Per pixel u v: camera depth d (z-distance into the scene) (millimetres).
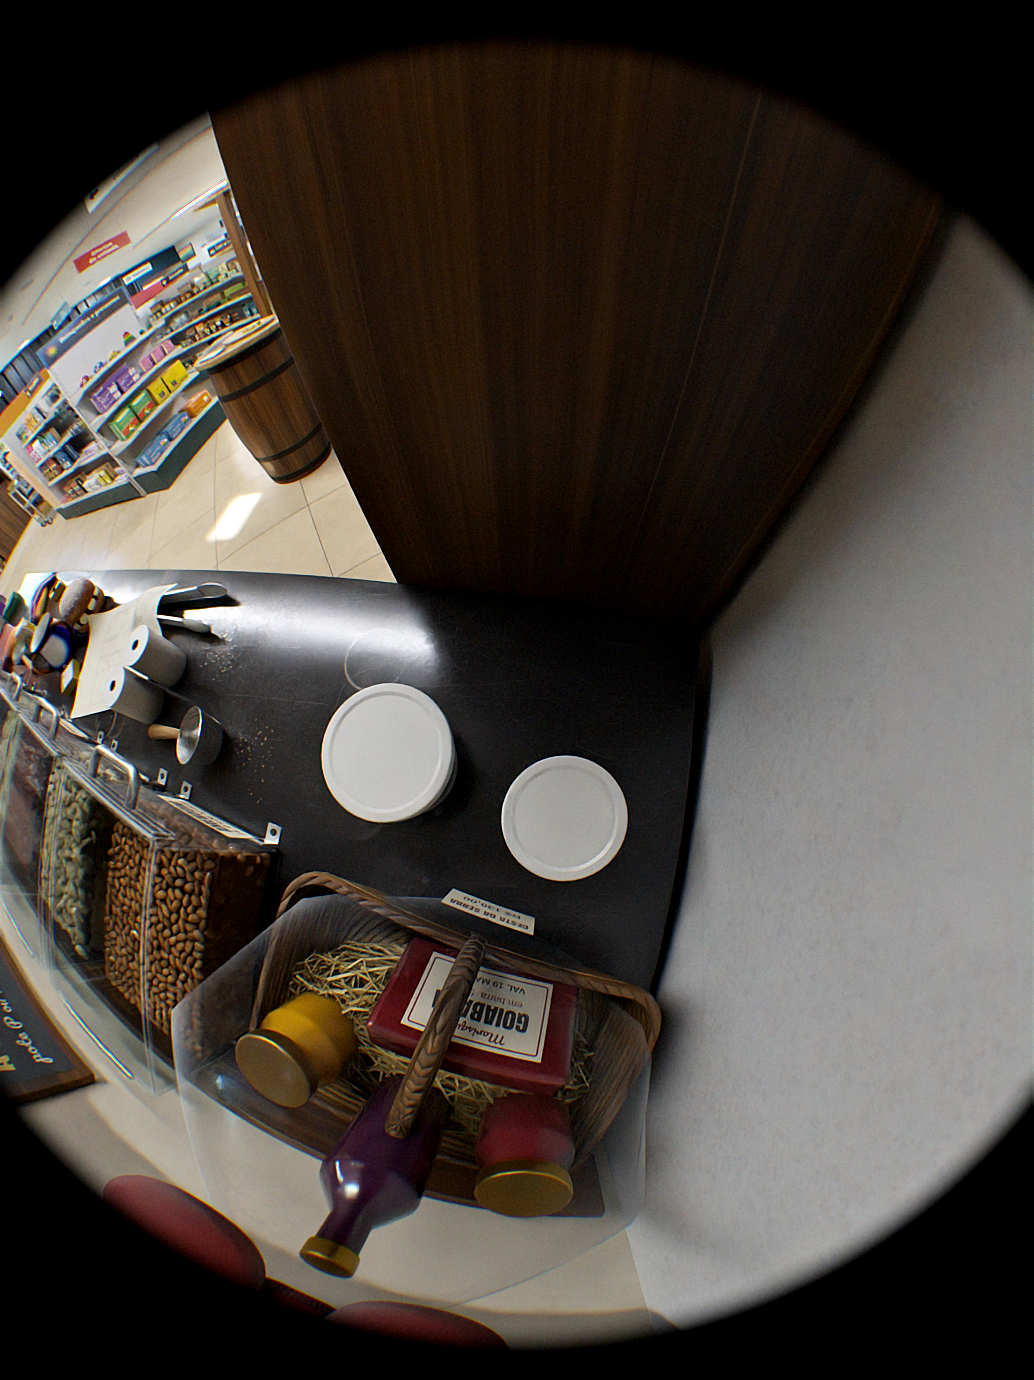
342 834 345
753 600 312
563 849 288
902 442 111
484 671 398
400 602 429
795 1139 69
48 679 426
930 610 109
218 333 2287
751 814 256
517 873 333
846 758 163
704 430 194
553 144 50
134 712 349
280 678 402
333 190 67
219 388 1115
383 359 182
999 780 63
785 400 153
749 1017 164
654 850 335
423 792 287
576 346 163
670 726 374
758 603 302
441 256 115
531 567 378
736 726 316
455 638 411
